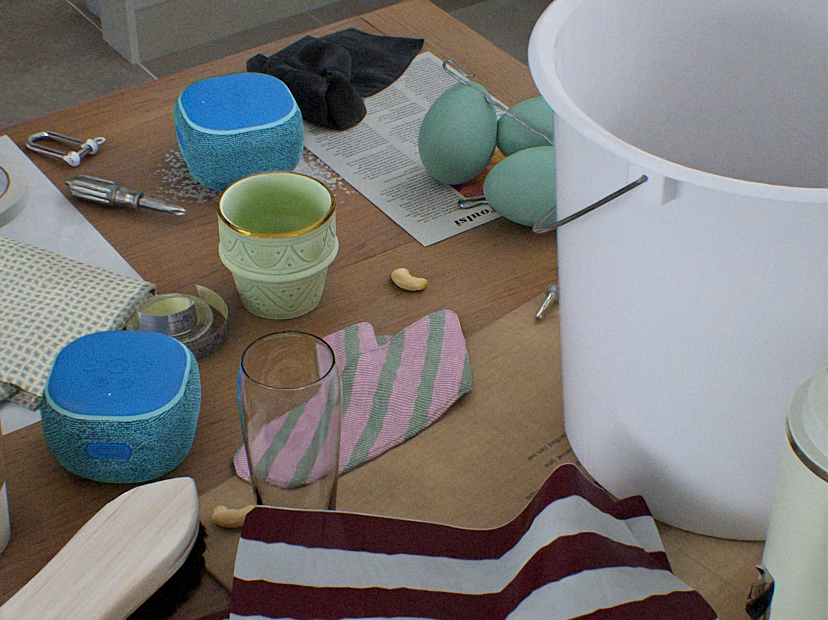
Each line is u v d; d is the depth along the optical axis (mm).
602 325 968
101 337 1076
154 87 1443
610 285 943
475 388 1126
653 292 919
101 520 968
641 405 976
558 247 1006
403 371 1123
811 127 1092
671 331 927
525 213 1248
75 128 1391
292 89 1389
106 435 1024
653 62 1065
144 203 1284
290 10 3156
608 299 951
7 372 1119
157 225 1282
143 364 1052
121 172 1339
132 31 2984
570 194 947
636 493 1024
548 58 940
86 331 1150
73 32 3112
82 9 3182
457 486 1053
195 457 1079
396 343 1150
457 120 1286
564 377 1058
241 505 1040
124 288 1185
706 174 842
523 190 1239
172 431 1033
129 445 1028
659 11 1048
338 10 3177
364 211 1296
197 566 995
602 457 1033
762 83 1086
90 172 1339
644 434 989
